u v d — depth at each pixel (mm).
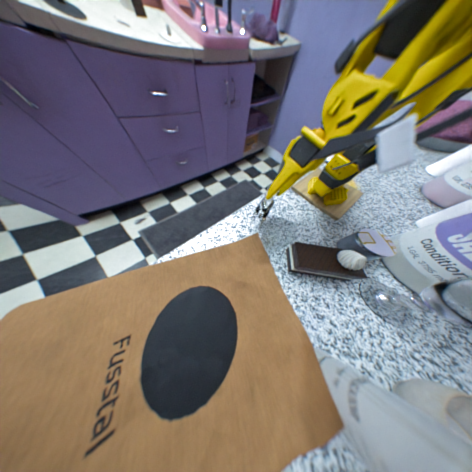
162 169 1209
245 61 1251
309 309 223
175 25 989
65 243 1064
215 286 217
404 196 416
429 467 96
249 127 1670
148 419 153
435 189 404
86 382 160
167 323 186
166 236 1185
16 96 719
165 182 1310
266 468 152
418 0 127
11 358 167
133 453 146
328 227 323
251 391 169
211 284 217
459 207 314
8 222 1098
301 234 300
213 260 238
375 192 414
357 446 127
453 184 384
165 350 174
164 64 875
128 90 844
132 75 827
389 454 108
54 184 921
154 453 147
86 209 1087
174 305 197
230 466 149
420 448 100
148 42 798
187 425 154
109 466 144
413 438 102
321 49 1342
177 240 1180
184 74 947
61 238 1079
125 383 161
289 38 1412
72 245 1062
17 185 867
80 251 1047
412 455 101
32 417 152
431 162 518
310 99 1503
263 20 1263
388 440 108
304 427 159
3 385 160
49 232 1091
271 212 322
